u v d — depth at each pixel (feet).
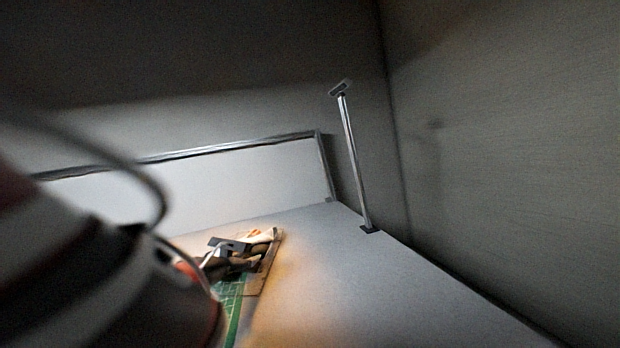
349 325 1.063
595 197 1.643
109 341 0.267
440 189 3.223
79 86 2.628
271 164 3.166
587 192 1.678
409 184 3.955
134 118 2.842
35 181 0.242
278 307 1.274
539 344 0.828
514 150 2.080
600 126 1.504
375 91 3.557
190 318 0.442
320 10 3.069
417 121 3.225
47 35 2.452
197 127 3.048
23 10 2.359
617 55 1.342
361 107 3.565
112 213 2.814
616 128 1.439
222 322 0.630
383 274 1.410
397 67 3.262
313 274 1.546
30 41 2.430
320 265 1.648
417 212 4.000
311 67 3.225
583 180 1.677
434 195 3.395
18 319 0.184
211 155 2.936
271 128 3.297
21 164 2.673
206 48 2.849
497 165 2.285
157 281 0.361
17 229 0.194
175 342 0.395
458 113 2.528
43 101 2.581
